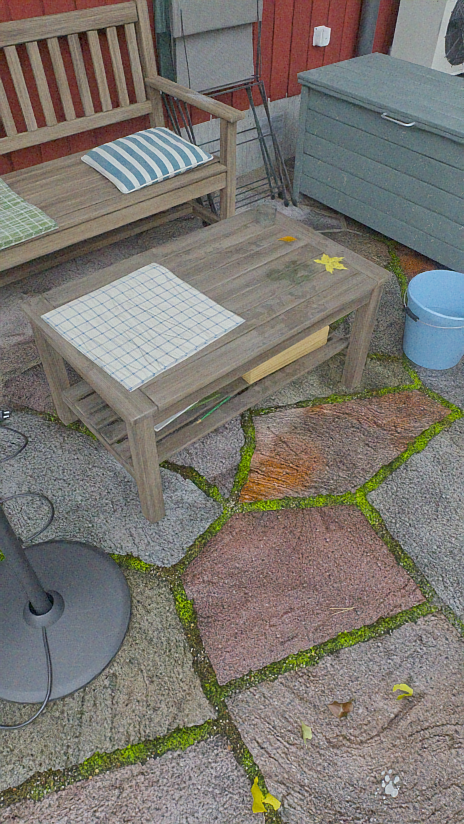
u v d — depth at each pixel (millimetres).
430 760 1212
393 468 1752
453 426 1879
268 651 1368
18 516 1615
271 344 1455
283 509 1649
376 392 1979
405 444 1824
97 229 2022
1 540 1105
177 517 1623
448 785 1181
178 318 1502
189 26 2276
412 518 1632
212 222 2512
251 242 1778
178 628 1404
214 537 1582
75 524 1601
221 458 1775
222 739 1236
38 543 1528
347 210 2726
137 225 2444
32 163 2359
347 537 1588
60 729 1243
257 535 1589
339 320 2252
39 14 2057
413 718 1269
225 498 1674
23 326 2205
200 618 1423
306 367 1823
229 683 1314
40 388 1975
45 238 1906
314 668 1342
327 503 1663
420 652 1371
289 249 1754
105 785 1173
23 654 1310
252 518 1627
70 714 1264
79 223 1950
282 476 1728
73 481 1703
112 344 1424
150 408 1283
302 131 2697
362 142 2476
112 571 1467
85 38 2212
